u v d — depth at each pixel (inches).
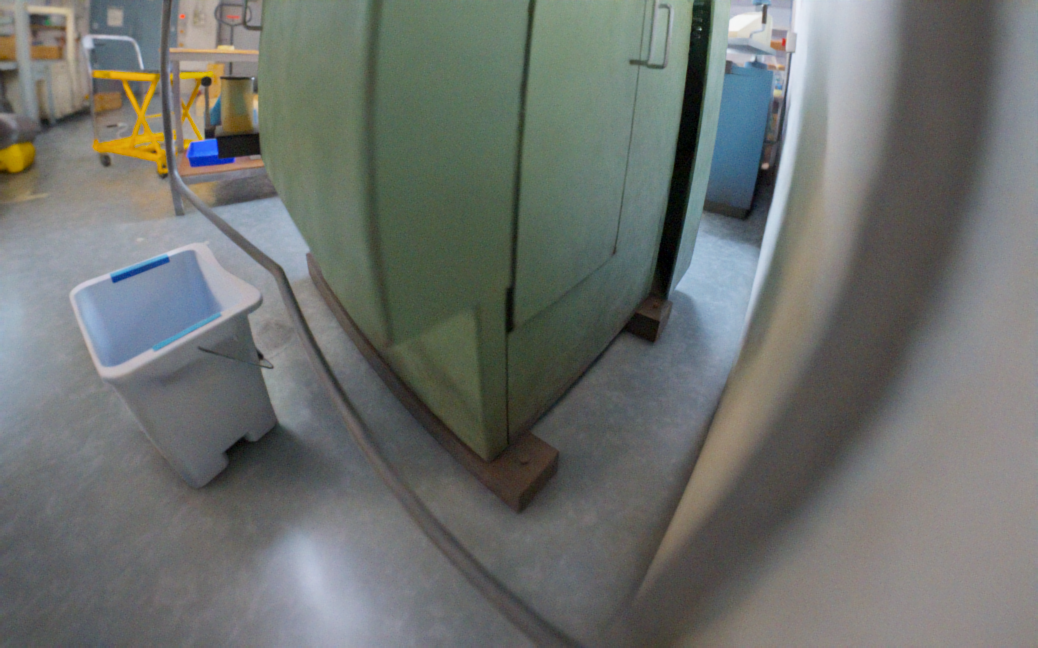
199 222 38.14
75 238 21.73
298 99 10.69
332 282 10.10
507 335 16.79
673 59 30.97
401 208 8.30
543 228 17.64
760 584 2.23
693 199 39.50
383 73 7.39
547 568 11.59
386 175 7.83
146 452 9.19
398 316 8.39
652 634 2.02
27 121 29.94
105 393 10.58
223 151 18.08
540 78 15.58
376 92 7.31
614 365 31.78
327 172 8.76
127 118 77.85
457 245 10.16
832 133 10.56
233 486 10.43
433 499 14.98
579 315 23.95
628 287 32.37
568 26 16.70
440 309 9.76
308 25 9.63
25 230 17.83
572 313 22.89
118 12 103.62
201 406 10.94
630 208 27.74
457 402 17.20
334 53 7.84
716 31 36.52
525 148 15.47
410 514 8.05
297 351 24.20
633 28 22.88
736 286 48.25
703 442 21.91
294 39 11.06
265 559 7.66
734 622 2.08
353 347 27.44
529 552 12.51
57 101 52.68
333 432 17.65
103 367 6.74
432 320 9.50
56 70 51.77
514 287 16.34
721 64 41.46
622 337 36.46
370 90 7.30
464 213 10.27
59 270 16.65
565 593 10.16
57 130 48.86
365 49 6.88
